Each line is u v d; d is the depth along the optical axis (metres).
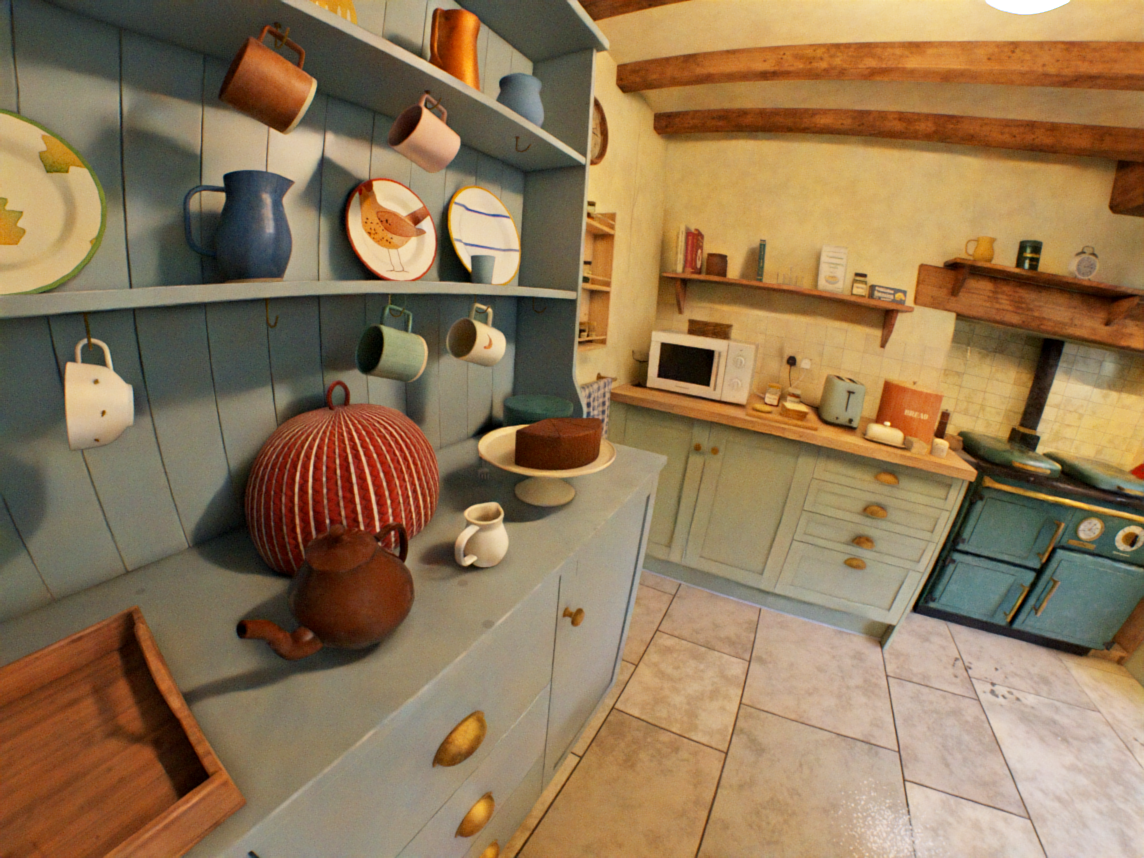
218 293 0.330
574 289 0.984
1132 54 0.480
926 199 1.314
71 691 0.226
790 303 1.792
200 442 0.471
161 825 0.147
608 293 1.415
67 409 0.223
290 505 0.437
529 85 0.691
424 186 0.715
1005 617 1.259
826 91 1.141
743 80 1.095
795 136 1.536
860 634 1.473
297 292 0.410
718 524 1.688
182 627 0.339
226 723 0.255
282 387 0.576
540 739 0.719
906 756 0.907
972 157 1.153
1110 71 0.519
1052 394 1.408
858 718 1.080
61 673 0.233
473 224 0.841
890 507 1.282
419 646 0.393
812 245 1.658
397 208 0.671
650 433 1.757
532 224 0.995
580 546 0.610
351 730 0.282
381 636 0.355
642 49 1.124
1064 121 0.808
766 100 1.322
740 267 1.874
